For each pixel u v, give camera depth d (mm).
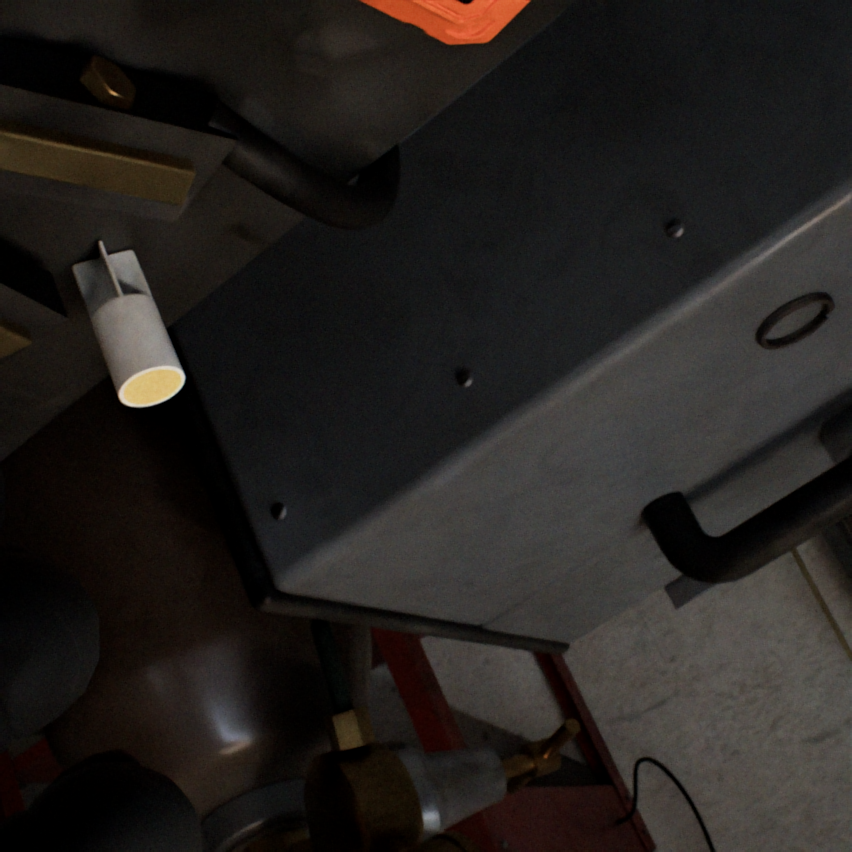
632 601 803
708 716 2415
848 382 651
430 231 591
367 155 370
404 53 343
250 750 700
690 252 529
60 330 381
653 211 540
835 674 2322
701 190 532
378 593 640
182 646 697
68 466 746
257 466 613
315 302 614
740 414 632
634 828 2355
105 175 303
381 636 2109
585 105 565
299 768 732
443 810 632
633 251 541
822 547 2373
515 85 584
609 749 2492
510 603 723
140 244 364
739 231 521
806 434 687
